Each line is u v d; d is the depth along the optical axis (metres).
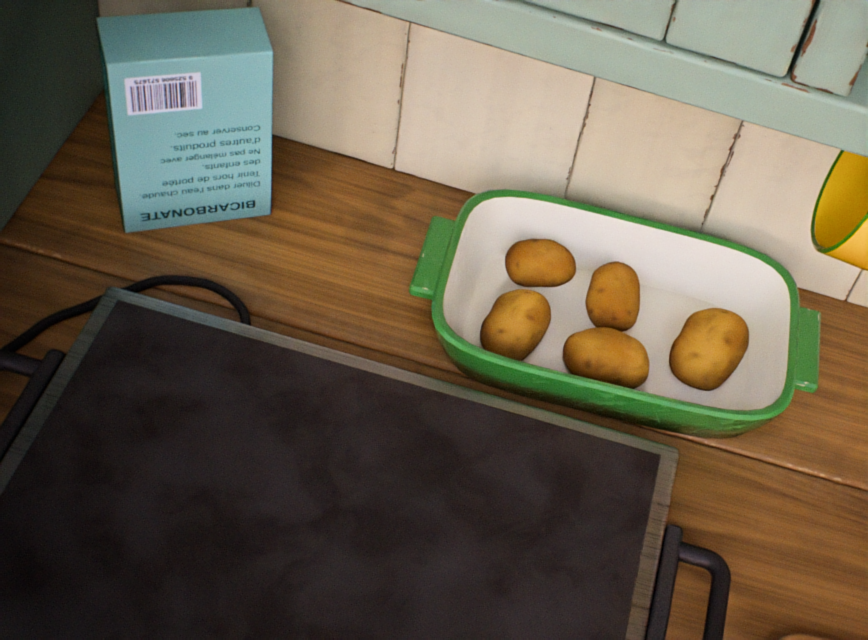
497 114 0.921
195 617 0.692
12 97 0.831
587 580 0.754
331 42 0.902
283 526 0.736
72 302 0.846
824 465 0.890
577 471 0.801
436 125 0.940
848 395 0.935
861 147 0.528
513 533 0.764
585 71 0.526
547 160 0.944
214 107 0.834
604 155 0.931
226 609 0.698
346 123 0.955
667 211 0.959
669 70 0.518
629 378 0.866
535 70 0.886
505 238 0.942
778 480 0.874
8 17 0.796
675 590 0.804
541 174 0.956
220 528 0.727
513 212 0.931
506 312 0.871
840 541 0.853
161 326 0.805
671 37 0.506
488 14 0.515
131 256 0.880
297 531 0.736
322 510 0.747
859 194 0.717
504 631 0.723
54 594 0.684
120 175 0.849
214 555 0.716
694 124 0.894
